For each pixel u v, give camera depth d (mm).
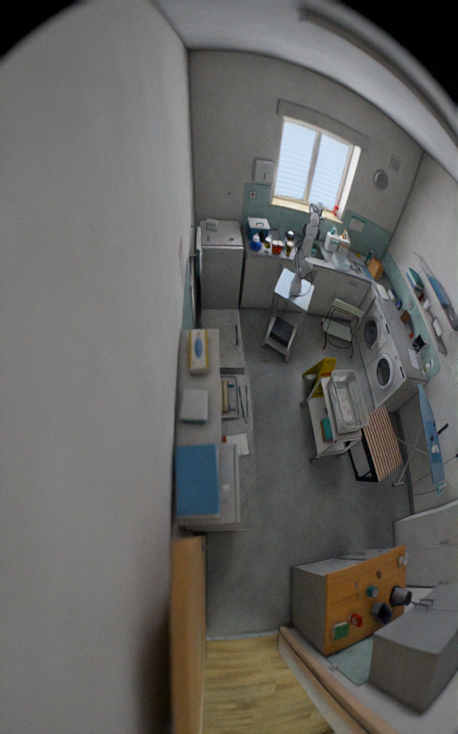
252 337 3300
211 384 1391
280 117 1474
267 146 1836
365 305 2900
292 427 2858
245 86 1205
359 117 1071
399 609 1284
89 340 336
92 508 344
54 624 191
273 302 2548
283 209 2551
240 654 2022
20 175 107
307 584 1852
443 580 1155
